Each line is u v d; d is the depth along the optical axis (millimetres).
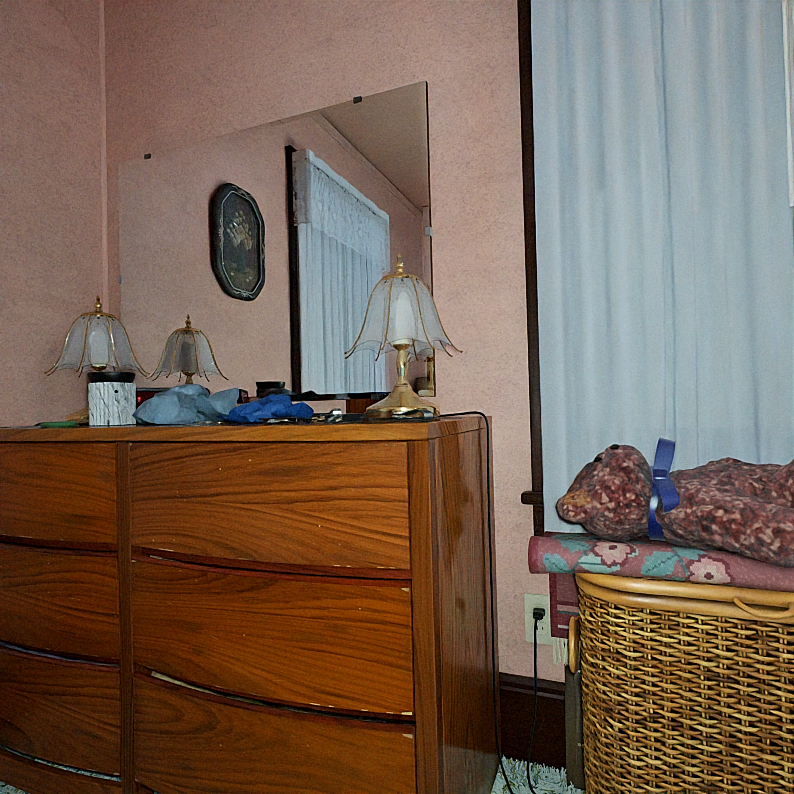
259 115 1526
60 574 1074
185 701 948
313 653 856
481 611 1088
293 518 869
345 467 846
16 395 1478
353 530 842
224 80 1574
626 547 814
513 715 1222
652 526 888
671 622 791
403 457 827
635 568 791
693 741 779
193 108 1618
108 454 1045
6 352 1457
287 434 867
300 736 861
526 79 1219
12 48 1497
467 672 975
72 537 1065
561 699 1183
